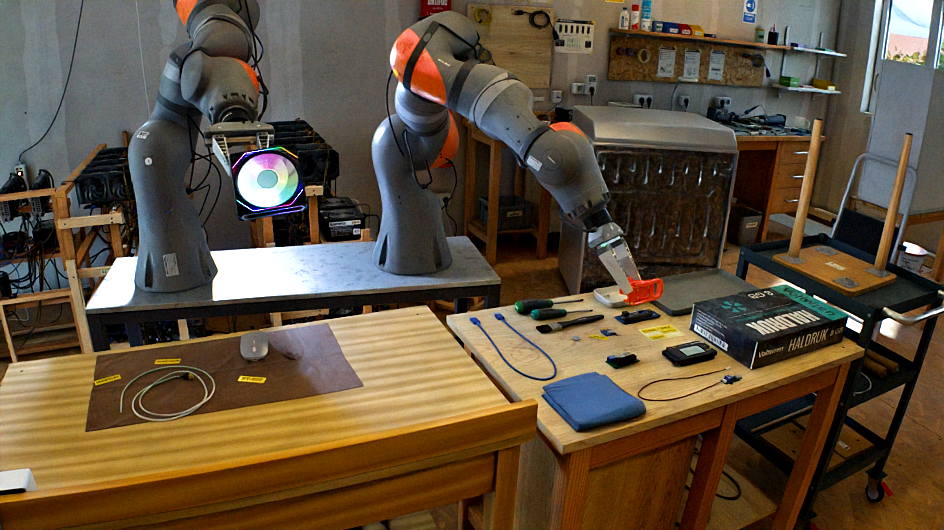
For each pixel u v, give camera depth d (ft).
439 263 6.137
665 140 9.719
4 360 8.238
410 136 5.616
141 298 5.237
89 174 7.204
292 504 3.137
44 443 3.078
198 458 3.129
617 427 3.798
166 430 3.320
